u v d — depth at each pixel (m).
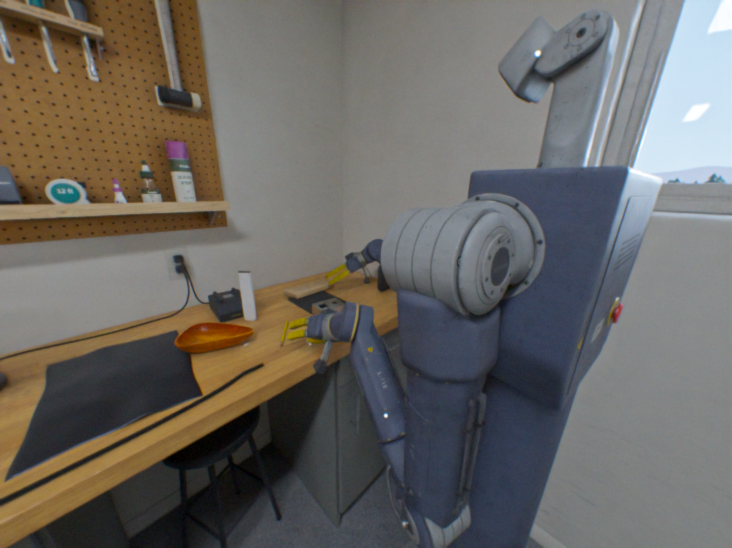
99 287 0.834
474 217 0.237
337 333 0.589
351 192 1.399
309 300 1.080
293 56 1.095
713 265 0.623
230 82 0.959
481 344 0.270
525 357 0.339
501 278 0.257
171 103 0.821
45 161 0.689
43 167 0.689
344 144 1.362
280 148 1.144
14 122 0.642
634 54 0.722
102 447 0.470
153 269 0.922
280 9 1.021
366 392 0.522
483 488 0.520
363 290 1.210
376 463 1.176
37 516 0.389
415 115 1.060
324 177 1.338
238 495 1.209
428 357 0.279
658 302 0.698
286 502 1.186
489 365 0.291
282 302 1.068
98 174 0.762
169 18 0.767
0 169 0.607
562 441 0.935
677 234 0.651
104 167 0.767
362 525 1.111
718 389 0.658
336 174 1.387
